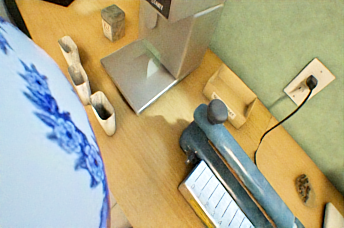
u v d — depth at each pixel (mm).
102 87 411
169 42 396
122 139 360
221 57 580
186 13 271
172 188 336
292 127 479
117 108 393
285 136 484
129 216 292
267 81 482
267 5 382
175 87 466
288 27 368
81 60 436
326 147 416
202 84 497
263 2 386
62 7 531
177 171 356
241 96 502
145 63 453
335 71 328
